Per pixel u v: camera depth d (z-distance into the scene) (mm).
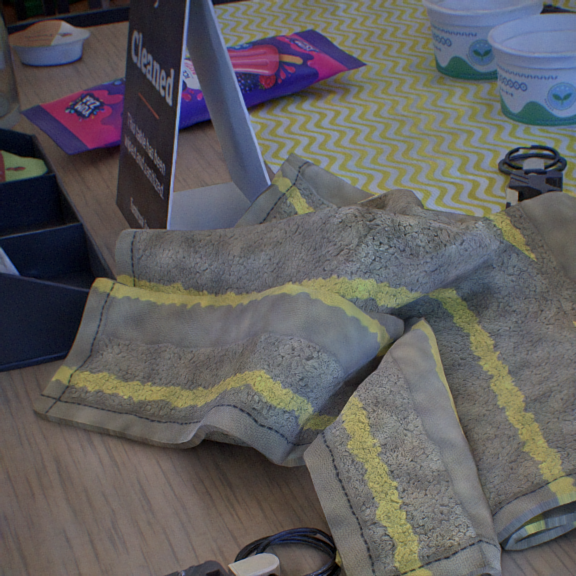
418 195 790
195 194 808
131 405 604
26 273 716
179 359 609
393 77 955
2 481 576
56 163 862
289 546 529
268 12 1094
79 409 609
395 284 586
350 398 548
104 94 870
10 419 616
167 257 643
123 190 788
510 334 603
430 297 625
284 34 1046
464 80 938
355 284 579
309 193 729
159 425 593
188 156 860
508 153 814
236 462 578
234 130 746
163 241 645
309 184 731
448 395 560
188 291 638
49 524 550
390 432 532
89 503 560
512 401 563
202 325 608
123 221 785
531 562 513
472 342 606
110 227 780
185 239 640
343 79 957
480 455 547
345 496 517
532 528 514
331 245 586
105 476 575
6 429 610
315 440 539
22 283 635
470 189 792
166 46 700
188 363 605
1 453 594
